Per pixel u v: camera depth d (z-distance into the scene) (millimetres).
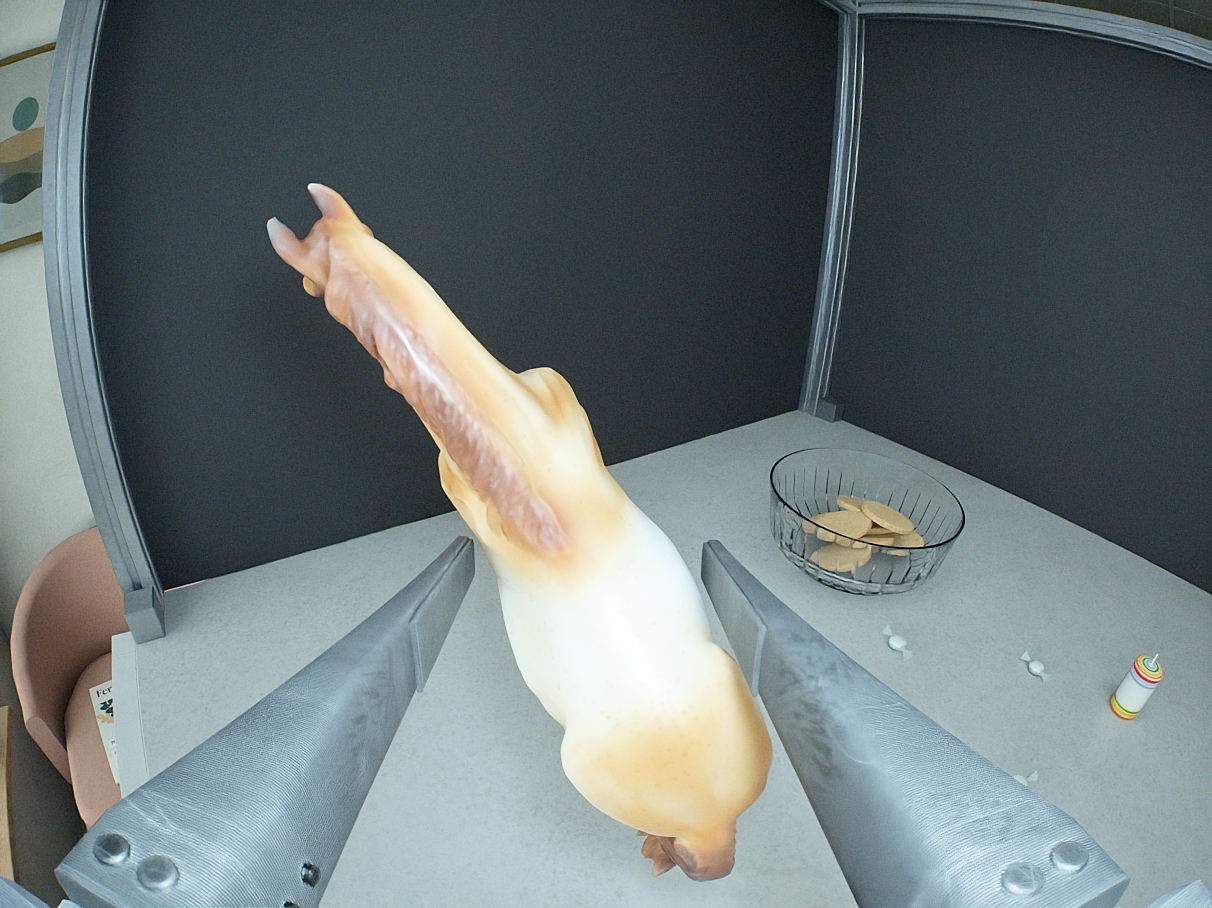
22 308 671
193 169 384
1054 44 562
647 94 652
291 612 500
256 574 542
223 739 51
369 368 573
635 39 609
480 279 617
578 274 694
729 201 804
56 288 307
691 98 694
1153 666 366
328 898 255
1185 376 551
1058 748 369
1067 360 711
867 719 65
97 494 384
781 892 291
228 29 345
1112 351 646
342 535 615
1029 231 711
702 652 129
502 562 133
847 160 892
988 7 600
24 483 758
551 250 659
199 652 425
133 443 428
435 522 674
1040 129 640
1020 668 470
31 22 423
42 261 676
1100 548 672
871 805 53
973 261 802
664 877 305
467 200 572
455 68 502
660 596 133
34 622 688
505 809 347
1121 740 356
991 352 814
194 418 466
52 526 826
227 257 438
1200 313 511
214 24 333
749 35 709
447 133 528
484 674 466
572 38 562
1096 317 657
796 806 356
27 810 506
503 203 599
